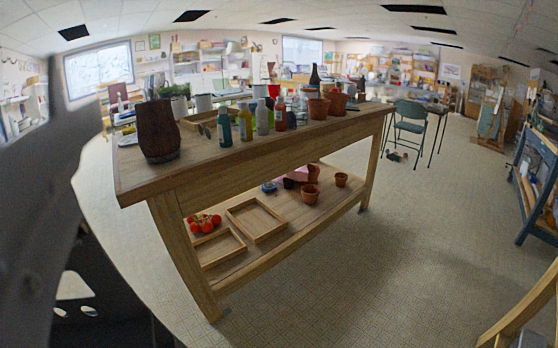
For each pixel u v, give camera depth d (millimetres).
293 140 774
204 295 802
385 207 1755
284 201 1445
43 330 61
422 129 2341
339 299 1043
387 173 2292
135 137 791
